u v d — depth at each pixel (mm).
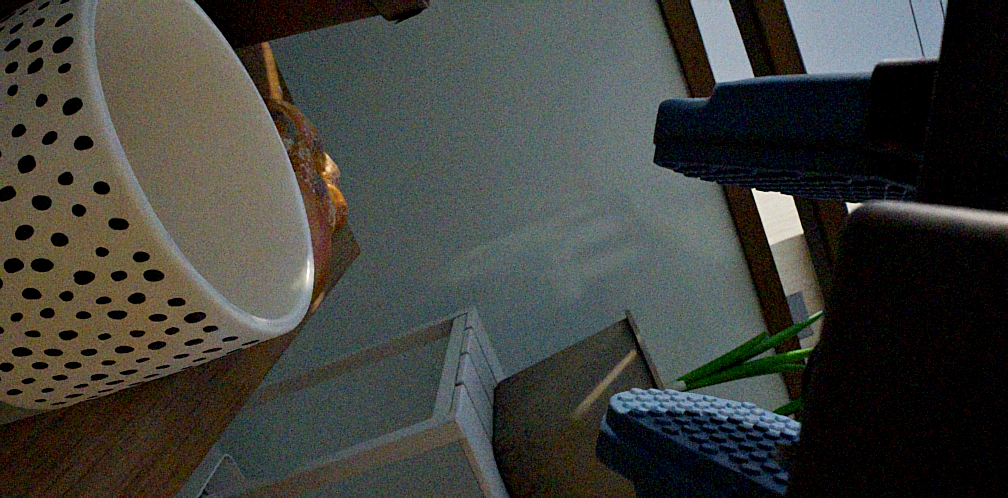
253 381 345
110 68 201
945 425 52
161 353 160
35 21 142
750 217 756
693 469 112
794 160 102
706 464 110
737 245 773
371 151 756
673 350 802
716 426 129
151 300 146
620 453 126
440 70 735
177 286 145
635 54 728
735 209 754
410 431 527
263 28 424
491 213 769
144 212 136
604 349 643
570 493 573
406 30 726
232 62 211
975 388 51
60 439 213
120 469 234
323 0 409
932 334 54
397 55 732
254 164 223
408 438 522
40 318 145
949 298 53
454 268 784
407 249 780
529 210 768
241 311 158
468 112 745
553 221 770
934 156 77
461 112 745
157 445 258
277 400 824
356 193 766
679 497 113
